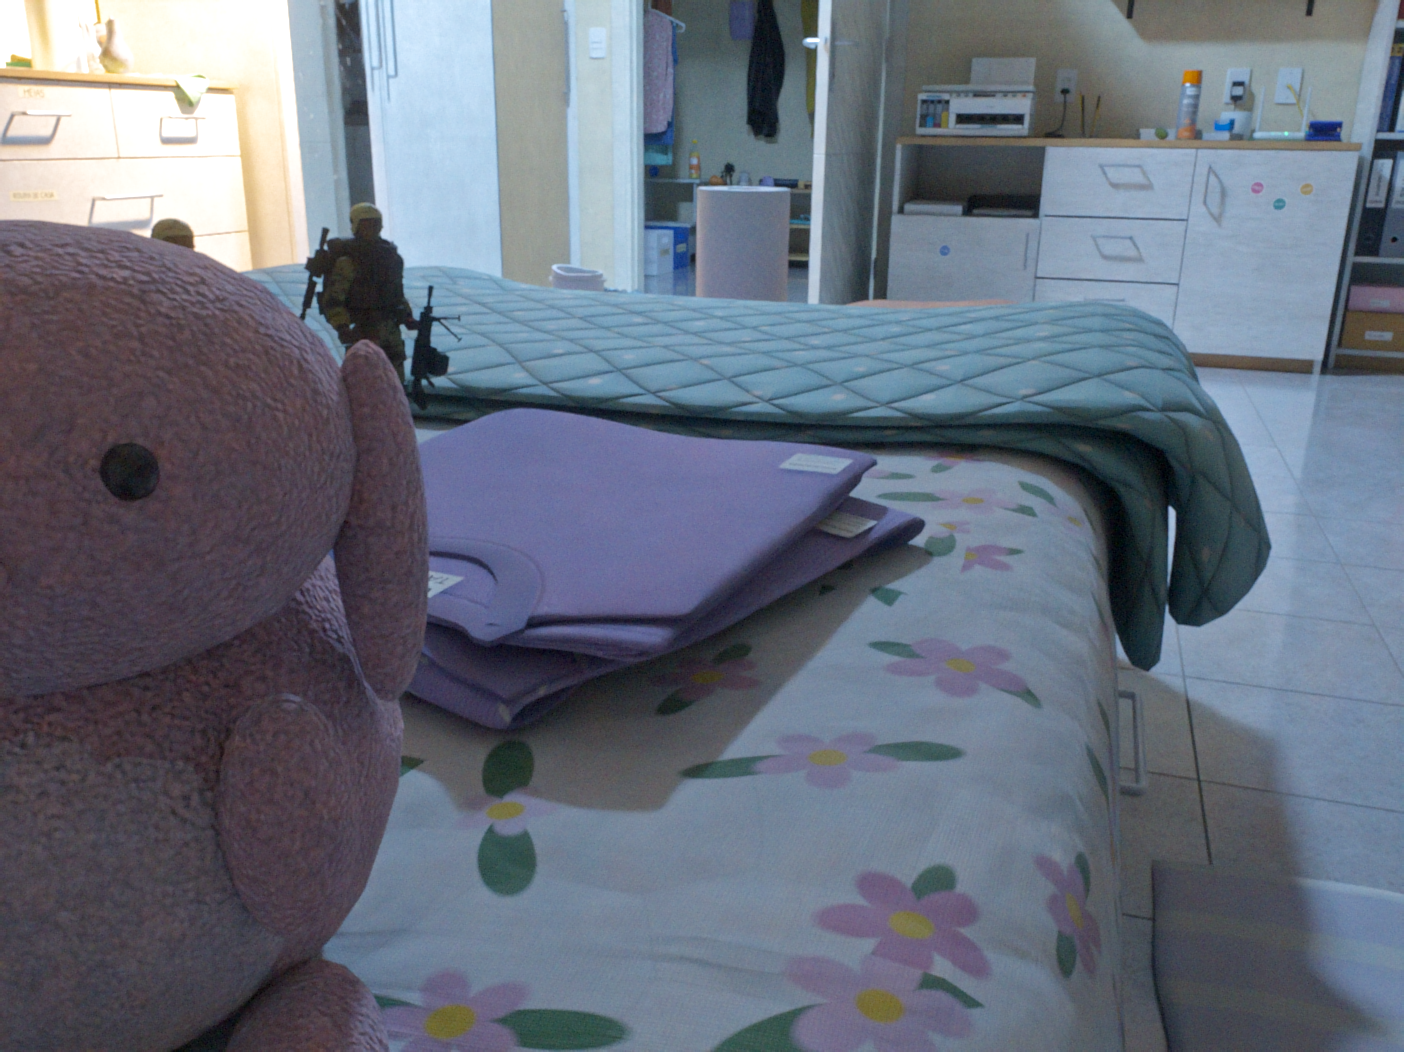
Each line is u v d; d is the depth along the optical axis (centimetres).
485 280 146.3
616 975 28.3
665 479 58.3
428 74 393.4
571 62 497.4
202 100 313.5
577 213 516.5
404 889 32.5
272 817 21.6
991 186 462.8
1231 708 165.9
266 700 22.3
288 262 338.7
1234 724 161.4
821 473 57.0
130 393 19.1
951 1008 26.7
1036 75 448.0
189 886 22.2
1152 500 71.6
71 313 19.2
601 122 505.7
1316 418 340.8
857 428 76.3
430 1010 27.8
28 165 264.9
